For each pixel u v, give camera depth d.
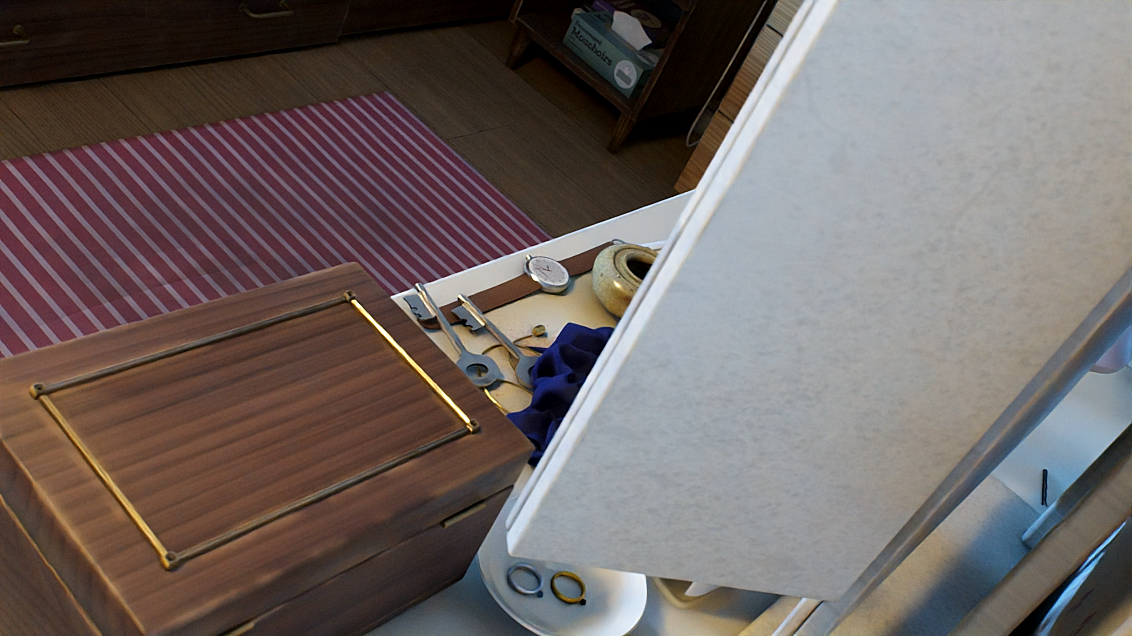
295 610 0.541
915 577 0.817
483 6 2.887
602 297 0.917
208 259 1.940
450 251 2.208
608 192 2.594
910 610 0.791
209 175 2.098
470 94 2.676
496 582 0.678
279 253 2.019
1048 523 0.876
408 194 2.291
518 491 0.755
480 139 2.550
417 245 2.183
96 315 1.758
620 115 2.682
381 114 2.458
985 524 0.893
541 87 2.831
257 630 0.526
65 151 1.995
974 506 0.905
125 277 1.838
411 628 0.649
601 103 2.890
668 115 2.982
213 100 2.278
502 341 0.846
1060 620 0.754
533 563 0.711
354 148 2.333
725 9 2.583
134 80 2.228
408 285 2.086
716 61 2.729
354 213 2.181
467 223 2.296
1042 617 0.861
